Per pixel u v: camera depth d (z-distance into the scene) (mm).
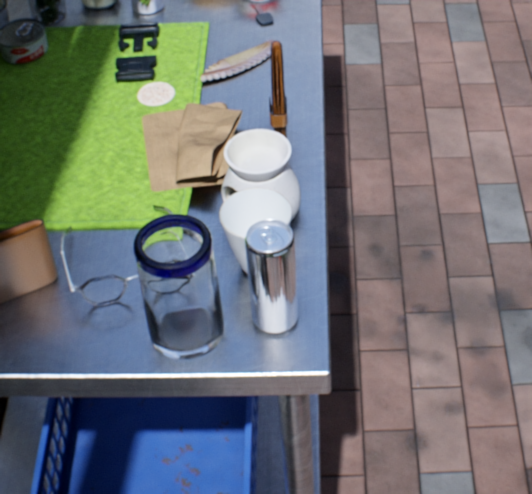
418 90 3004
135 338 1201
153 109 1509
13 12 1710
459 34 3214
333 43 3180
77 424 1867
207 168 1362
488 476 2068
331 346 2319
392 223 2605
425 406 2199
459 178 2727
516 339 2332
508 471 2076
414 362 2285
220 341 1199
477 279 2466
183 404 1904
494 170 2750
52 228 1332
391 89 3008
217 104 1506
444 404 2202
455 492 2041
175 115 1493
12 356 1179
